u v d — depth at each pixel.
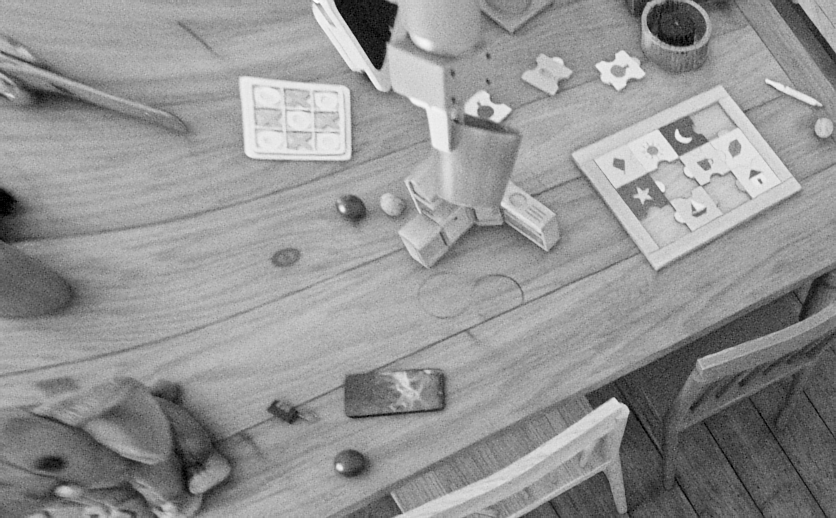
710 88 1.364
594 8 1.364
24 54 1.103
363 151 1.188
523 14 1.316
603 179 1.248
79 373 1.016
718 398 1.492
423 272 1.150
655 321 1.205
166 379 1.012
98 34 1.159
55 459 0.814
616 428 1.108
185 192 1.112
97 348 1.029
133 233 1.082
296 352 1.075
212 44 1.190
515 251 1.191
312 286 1.108
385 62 1.208
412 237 1.086
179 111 1.147
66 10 1.160
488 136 0.808
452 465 1.358
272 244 1.115
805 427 2.015
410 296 1.134
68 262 1.056
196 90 1.162
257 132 1.159
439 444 1.079
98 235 1.073
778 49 1.423
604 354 1.171
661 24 1.317
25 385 1.003
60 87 1.105
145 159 1.116
